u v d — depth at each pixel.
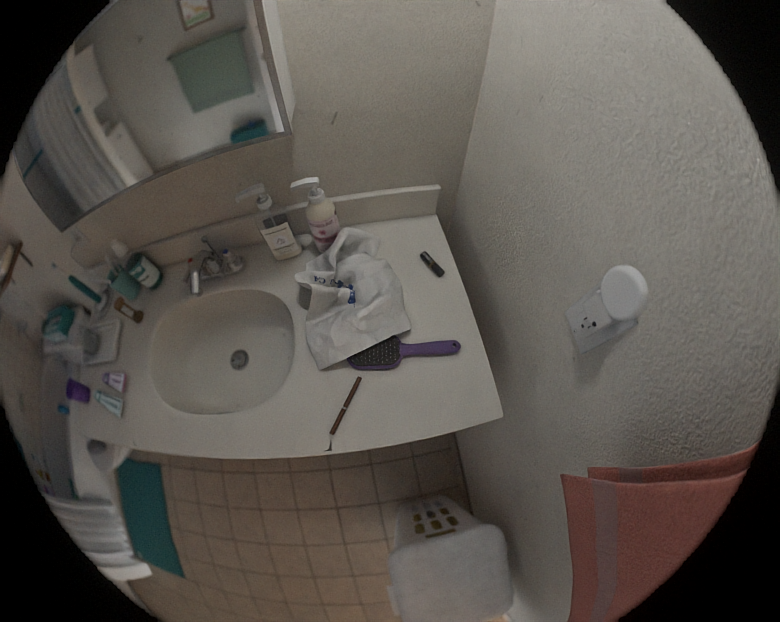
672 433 0.150
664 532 0.069
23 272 0.361
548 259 0.371
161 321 0.565
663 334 0.178
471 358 0.527
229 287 0.611
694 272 0.136
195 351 0.662
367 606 0.709
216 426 0.450
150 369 0.502
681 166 0.125
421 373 0.514
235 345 0.685
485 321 0.653
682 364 0.151
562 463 0.352
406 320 0.545
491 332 0.625
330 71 0.359
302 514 0.974
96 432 0.388
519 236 0.441
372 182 0.608
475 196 0.583
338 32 0.298
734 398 0.077
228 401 0.602
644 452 0.185
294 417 0.470
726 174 0.076
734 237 0.084
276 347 0.682
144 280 0.560
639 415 0.204
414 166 0.586
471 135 0.523
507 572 0.437
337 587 0.770
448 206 0.726
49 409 0.730
